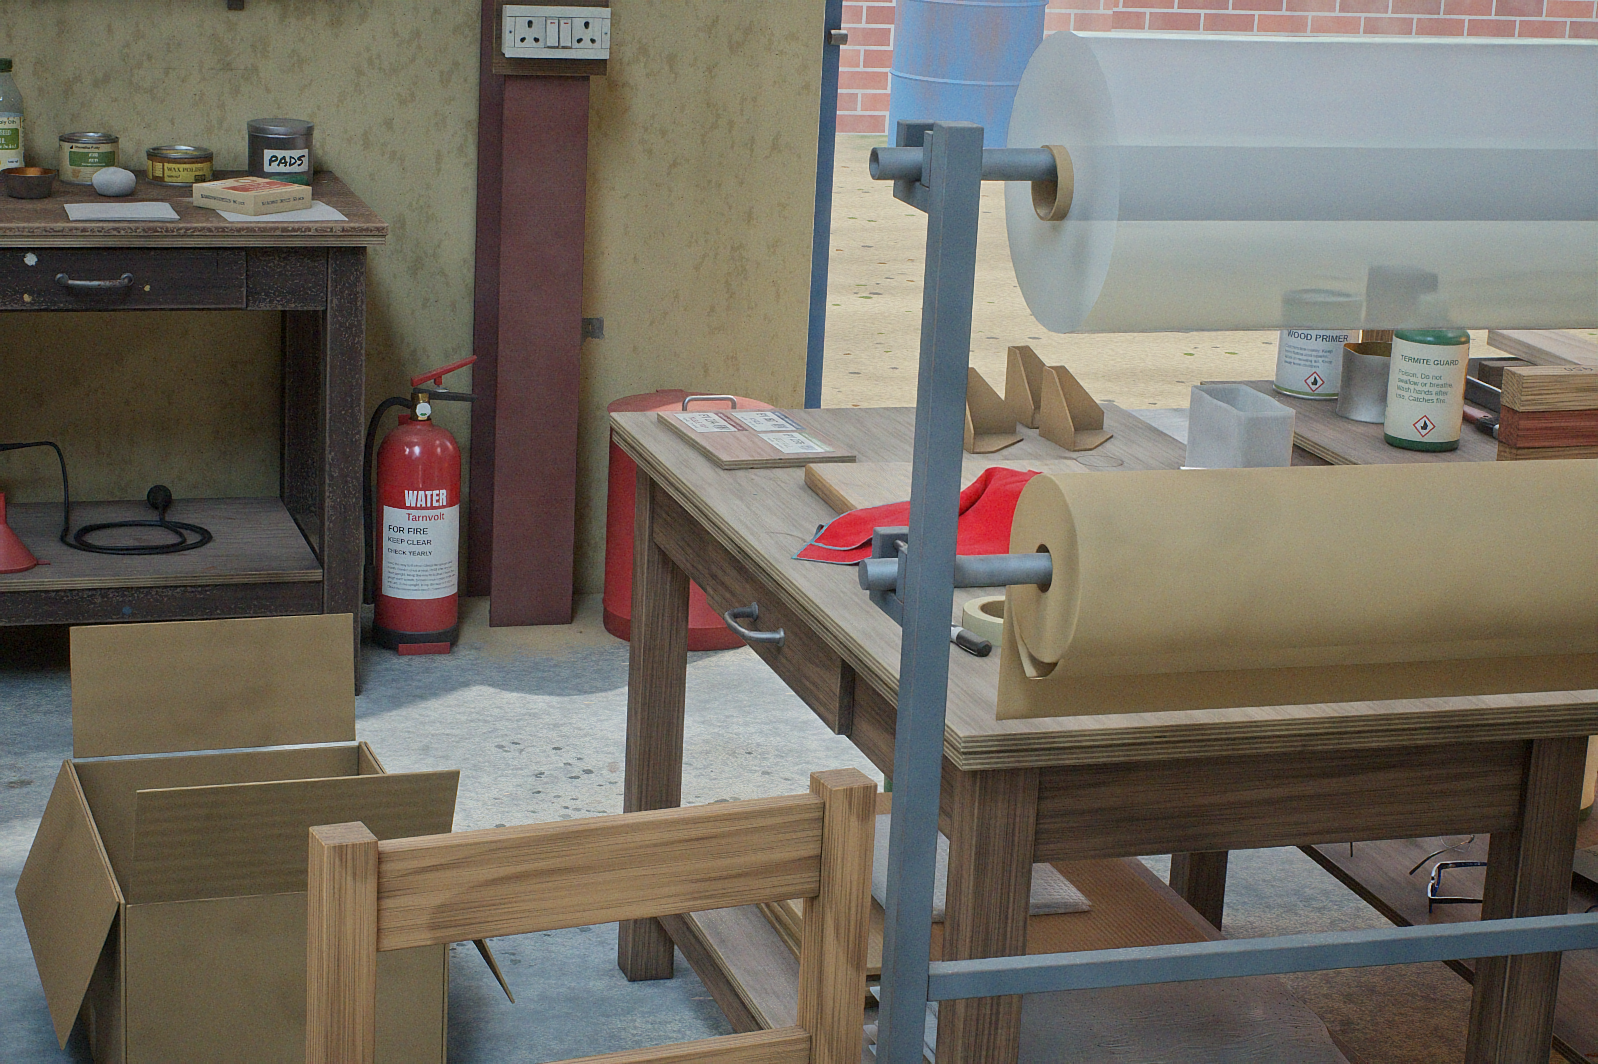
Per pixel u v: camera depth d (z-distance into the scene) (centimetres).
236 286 499.5
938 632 238.7
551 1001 407.0
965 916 292.5
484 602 577.9
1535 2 1312.4
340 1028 216.5
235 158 548.5
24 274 489.1
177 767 403.1
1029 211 245.4
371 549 547.8
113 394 552.8
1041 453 392.6
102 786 400.4
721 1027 401.8
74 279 491.6
